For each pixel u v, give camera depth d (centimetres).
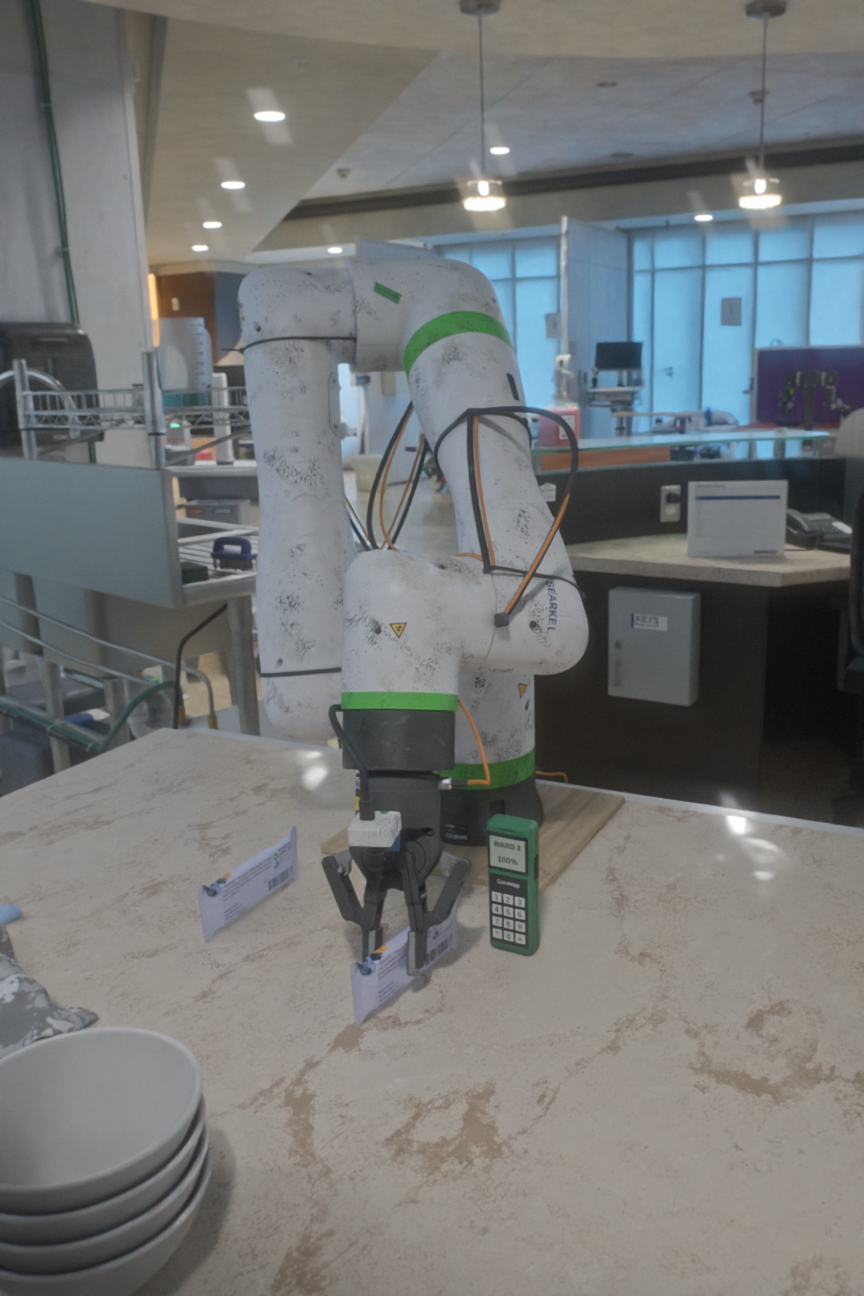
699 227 1190.0
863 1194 71.4
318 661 115.9
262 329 116.5
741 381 1207.6
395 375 1248.7
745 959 100.4
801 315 1162.0
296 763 154.5
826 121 954.8
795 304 1162.3
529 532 102.0
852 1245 67.3
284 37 497.9
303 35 350.5
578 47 371.3
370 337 118.5
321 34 350.0
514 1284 65.2
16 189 381.2
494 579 96.7
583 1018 92.0
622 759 329.8
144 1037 70.8
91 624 252.9
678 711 316.5
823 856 121.0
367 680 92.4
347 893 95.2
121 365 420.5
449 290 118.5
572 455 95.7
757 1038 88.6
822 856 121.0
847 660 311.9
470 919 109.2
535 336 1309.1
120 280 415.0
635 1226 69.4
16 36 373.3
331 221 1309.1
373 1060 87.1
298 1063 87.0
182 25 476.5
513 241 1293.8
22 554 239.9
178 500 1192.6
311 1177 74.4
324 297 117.1
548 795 137.6
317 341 117.6
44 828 134.1
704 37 362.9
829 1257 66.4
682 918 108.3
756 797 309.7
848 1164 74.2
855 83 825.1
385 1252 67.8
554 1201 71.7
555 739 340.7
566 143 1026.1
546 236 1273.4
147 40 606.9
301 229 1331.2
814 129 986.9
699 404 1235.1
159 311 1498.8
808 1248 67.2
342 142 729.5
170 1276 66.4
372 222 1283.7
